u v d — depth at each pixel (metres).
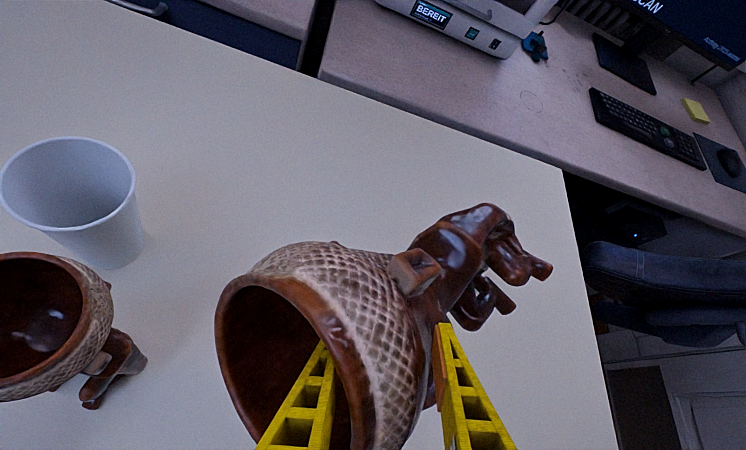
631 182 0.903
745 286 0.647
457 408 0.087
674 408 1.305
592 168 0.864
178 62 0.534
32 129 0.421
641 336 1.458
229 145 0.507
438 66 0.809
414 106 0.731
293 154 0.540
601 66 1.119
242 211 0.473
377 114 0.641
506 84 0.881
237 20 0.651
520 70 0.934
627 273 0.752
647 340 1.432
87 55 0.486
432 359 0.118
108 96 0.472
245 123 0.532
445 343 0.107
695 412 1.249
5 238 0.368
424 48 0.818
